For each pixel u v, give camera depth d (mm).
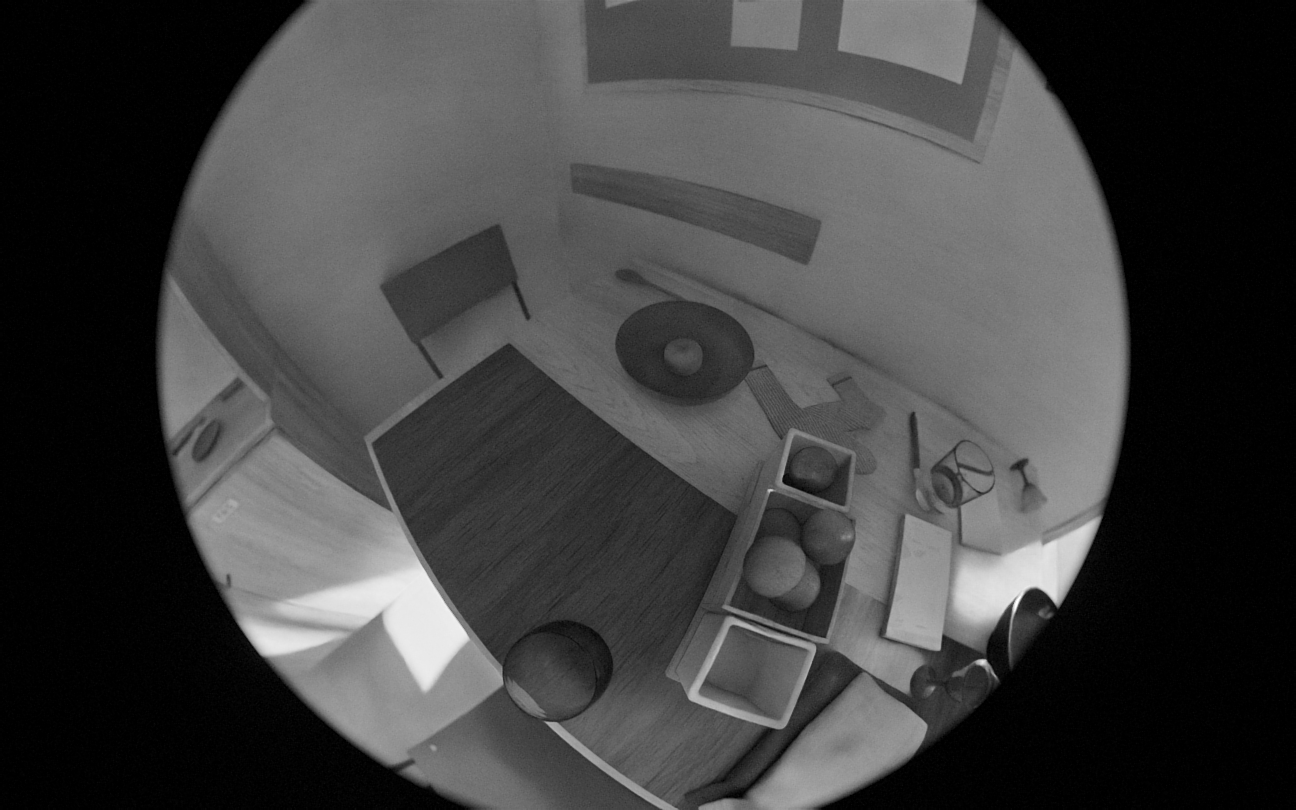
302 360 509
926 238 370
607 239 903
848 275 507
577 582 288
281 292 417
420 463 378
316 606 398
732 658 210
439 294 727
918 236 378
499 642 230
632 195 721
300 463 347
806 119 396
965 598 210
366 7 252
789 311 643
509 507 347
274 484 303
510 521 334
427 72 449
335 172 416
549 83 664
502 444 411
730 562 247
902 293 447
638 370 503
